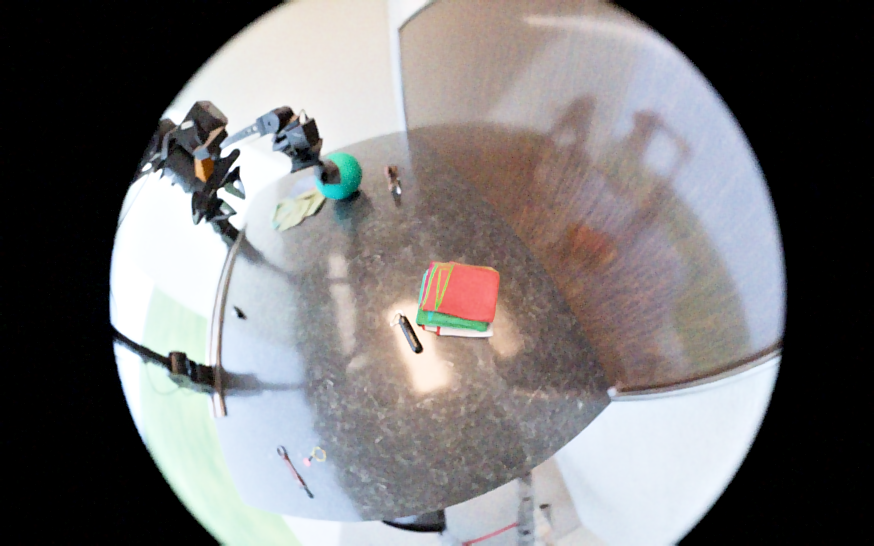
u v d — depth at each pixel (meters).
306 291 0.421
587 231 0.290
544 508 0.606
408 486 0.240
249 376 0.303
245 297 0.407
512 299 0.421
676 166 0.079
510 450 0.278
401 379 0.342
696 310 0.112
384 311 0.403
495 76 0.240
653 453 0.185
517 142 0.334
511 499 0.709
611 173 0.187
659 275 0.172
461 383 0.341
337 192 0.512
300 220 0.543
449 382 0.342
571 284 0.385
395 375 0.345
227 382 0.276
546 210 0.369
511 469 0.258
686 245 0.112
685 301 0.131
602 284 0.298
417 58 0.390
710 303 0.085
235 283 0.431
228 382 0.277
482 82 0.283
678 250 0.128
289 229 0.534
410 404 0.321
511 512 0.652
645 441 0.228
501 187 0.479
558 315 0.404
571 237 0.335
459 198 0.578
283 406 0.287
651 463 0.178
